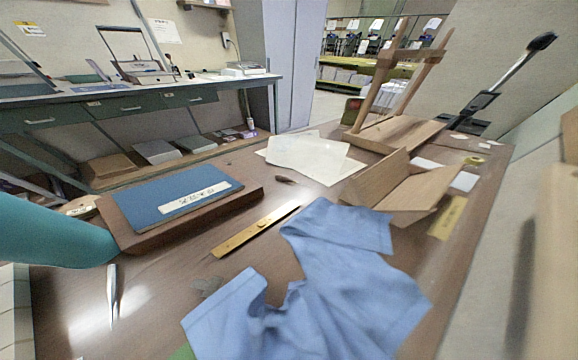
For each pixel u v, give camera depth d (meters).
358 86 4.131
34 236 0.193
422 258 0.304
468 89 1.008
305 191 0.430
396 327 0.226
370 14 4.226
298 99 2.255
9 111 0.820
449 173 0.369
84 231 0.242
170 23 1.326
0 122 0.826
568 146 0.355
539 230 0.168
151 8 1.222
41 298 0.242
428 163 0.548
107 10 1.117
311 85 2.227
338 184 0.455
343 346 0.200
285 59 1.767
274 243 0.317
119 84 1.108
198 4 1.260
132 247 0.264
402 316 0.236
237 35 1.634
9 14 0.938
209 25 1.476
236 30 1.604
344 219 0.359
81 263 0.253
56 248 0.215
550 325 0.104
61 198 1.228
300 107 2.386
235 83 1.361
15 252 0.189
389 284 0.256
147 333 0.217
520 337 0.167
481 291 0.243
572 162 0.302
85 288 0.253
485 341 0.187
